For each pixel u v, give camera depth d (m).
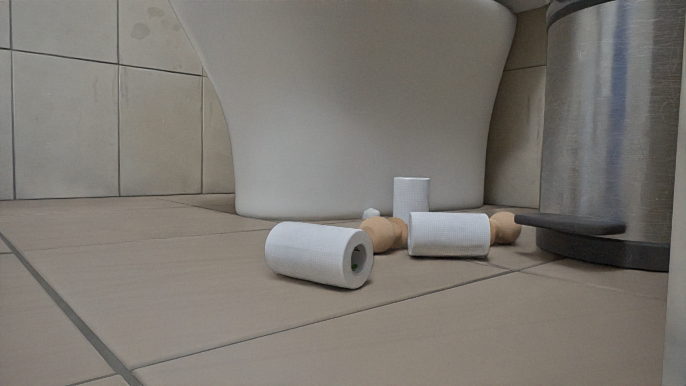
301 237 0.363
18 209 0.824
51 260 0.431
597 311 0.314
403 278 0.393
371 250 0.369
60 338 0.251
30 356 0.228
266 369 0.217
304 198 0.738
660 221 0.429
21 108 0.981
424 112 0.860
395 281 0.383
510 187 1.071
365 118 0.772
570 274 0.417
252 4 0.646
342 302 0.323
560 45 0.501
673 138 0.422
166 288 0.348
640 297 0.350
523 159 1.046
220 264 0.430
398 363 0.226
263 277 0.386
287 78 0.695
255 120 0.725
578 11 0.475
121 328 0.265
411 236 0.466
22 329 0.263
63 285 0.349
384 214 0.829
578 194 0.476
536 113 1.021
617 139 0.445
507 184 1.076
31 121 0.994
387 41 0.750
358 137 0.770
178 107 1.193
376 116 0.787
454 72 0.877
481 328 0.277
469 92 0.928
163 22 1.157
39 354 0.231
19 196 0.988
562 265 0.454
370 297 0.336
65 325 0.271
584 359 0.236
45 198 1.019
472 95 0.938
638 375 0.219
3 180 0.969
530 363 0.229
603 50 0.452
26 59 0.982
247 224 0.695
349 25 0.698
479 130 0.993
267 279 0.380
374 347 0.245
